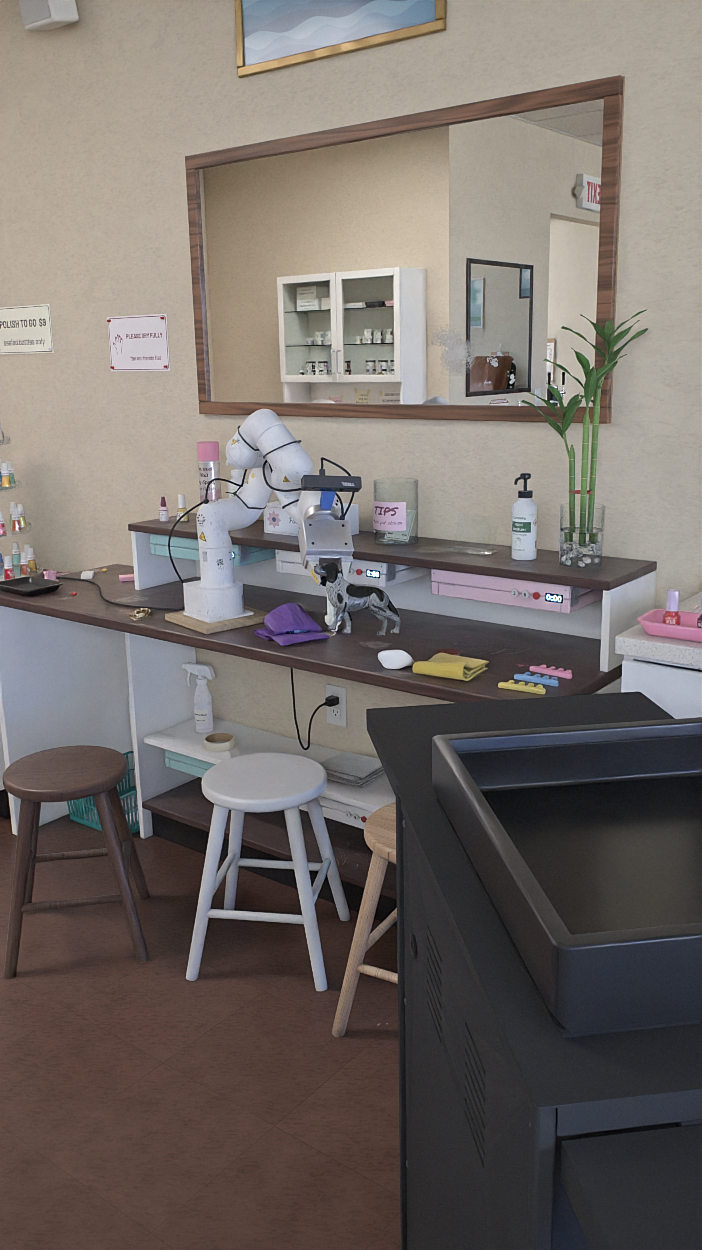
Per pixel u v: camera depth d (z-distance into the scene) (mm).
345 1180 1819
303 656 2273
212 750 2946
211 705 3092
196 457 3042
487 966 912
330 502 2230
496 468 2442
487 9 2225
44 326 3335
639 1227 674
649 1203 693
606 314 2182
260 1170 1846
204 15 2689
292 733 3036
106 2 2887
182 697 3178
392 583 2437
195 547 2779
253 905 2739
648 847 1080
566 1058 791
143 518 3239
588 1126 750
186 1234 1714
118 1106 2011
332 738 2943
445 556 2351
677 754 1252
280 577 2921
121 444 3230
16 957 2440
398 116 2385
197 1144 1910
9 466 3352
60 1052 2172
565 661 2196
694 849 1074
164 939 2587
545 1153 751
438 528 2577
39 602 2836
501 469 2435
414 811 1224
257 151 2649
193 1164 1863
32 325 3371
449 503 2542
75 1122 1972
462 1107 1029
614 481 2271
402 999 1356
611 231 2140
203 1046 2182
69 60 3022
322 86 2516
